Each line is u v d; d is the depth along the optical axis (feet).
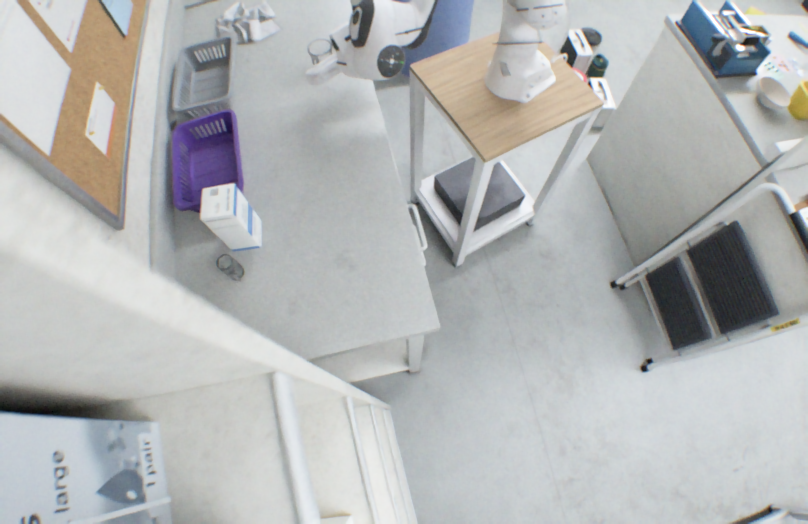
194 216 3.293
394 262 3.134
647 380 5.670
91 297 0.337
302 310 3.011
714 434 5.344
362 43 2.774
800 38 4.068
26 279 0.277
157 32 3.572
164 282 0.464
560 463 5.310
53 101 1.915
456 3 6.095
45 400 0.685
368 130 3.560
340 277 3.096
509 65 3.577
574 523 5.016
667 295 5.053
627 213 6.175
